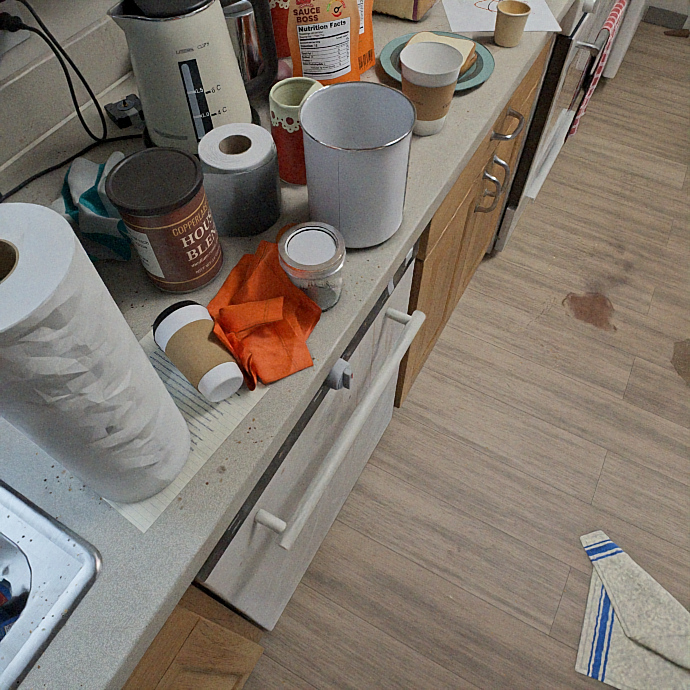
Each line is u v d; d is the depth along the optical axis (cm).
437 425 154.4
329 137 67.1
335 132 67.0
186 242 59.0
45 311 29.5
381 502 142.3
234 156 64.1
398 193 63.3
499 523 138.7
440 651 122.5
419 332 122.5
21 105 78.2
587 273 185.3
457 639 123.8
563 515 139.4
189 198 55.0
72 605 45.7
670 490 142.4
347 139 68.4
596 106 241.0
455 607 127.7
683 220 199.5
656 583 127.7
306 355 59.7
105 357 35.8
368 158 56.4
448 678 119.4
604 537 134.7
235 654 90.3
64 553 48.2
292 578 111.4
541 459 148.1
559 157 220.6
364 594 129.7
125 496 49.5
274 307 57.8
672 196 207.0
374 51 96.2
